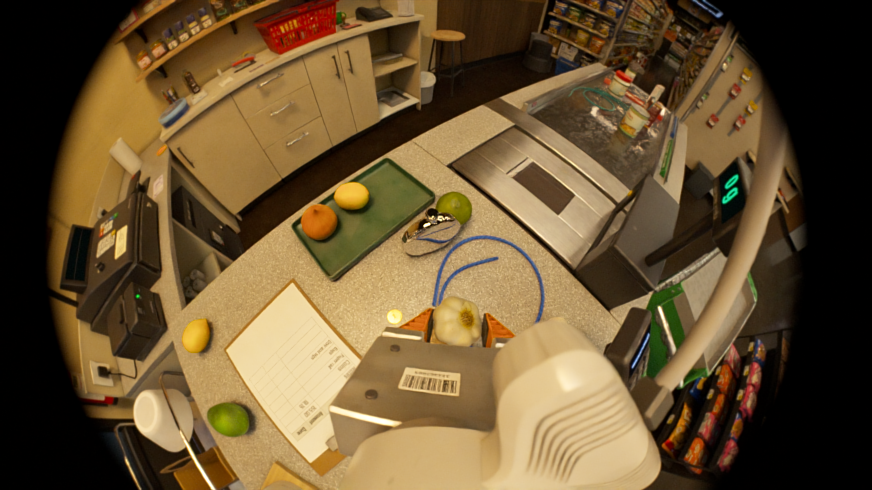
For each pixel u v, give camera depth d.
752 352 0.488
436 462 0.050
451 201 0.444
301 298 0.430
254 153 1.250
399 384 0.108
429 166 0.579
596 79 0.929
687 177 1.749
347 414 0.085
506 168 0.583
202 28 0.659
